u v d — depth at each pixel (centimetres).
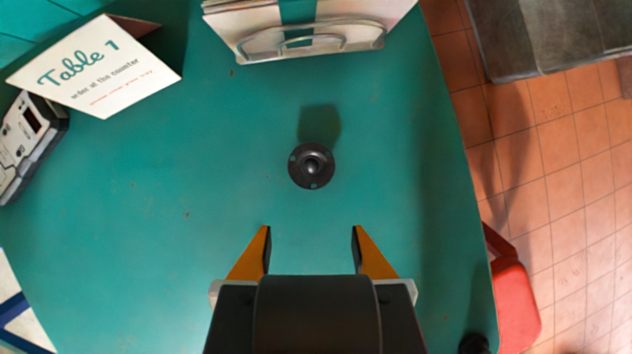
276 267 34.7
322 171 30.9
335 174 33.6
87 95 25.7
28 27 52.9
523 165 110.4
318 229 34.3
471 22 101.2
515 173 110.7
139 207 32.8
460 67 103.9
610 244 119.2
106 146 31.6
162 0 29.8
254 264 17.2
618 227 118.3
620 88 108.8
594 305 123.7
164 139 32.0
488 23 89.4
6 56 58.2
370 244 19.1
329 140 33.0
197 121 31.9
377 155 33.6
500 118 107.3
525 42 76.4
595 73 107.1
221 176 32.9
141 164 32.2
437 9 100.6
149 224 33.1
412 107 33.0
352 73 32.2
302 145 30.3
